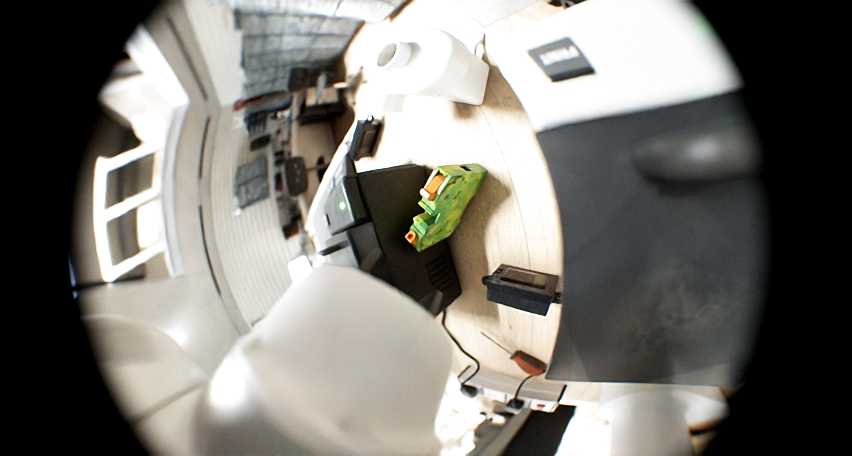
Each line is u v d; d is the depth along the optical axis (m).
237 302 1.148
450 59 0.068
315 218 0.938
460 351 0.327
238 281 1.238
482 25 0.077
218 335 0.448
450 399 3.145
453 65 0.073
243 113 0.996
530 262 0.171
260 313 1.403
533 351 0.189
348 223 0.183
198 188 0.563
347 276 0.055
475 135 0.167
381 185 0.187
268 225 1.698
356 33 1.091
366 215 0.178
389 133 0.258
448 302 0.233
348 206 0.169
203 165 0.604
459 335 0.307
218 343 0.391
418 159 0.236
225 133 0.891
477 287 0.238
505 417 0.611
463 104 0.158
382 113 0.252
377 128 0.264
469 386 0.263
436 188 0.141
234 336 0.716
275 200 1.780
